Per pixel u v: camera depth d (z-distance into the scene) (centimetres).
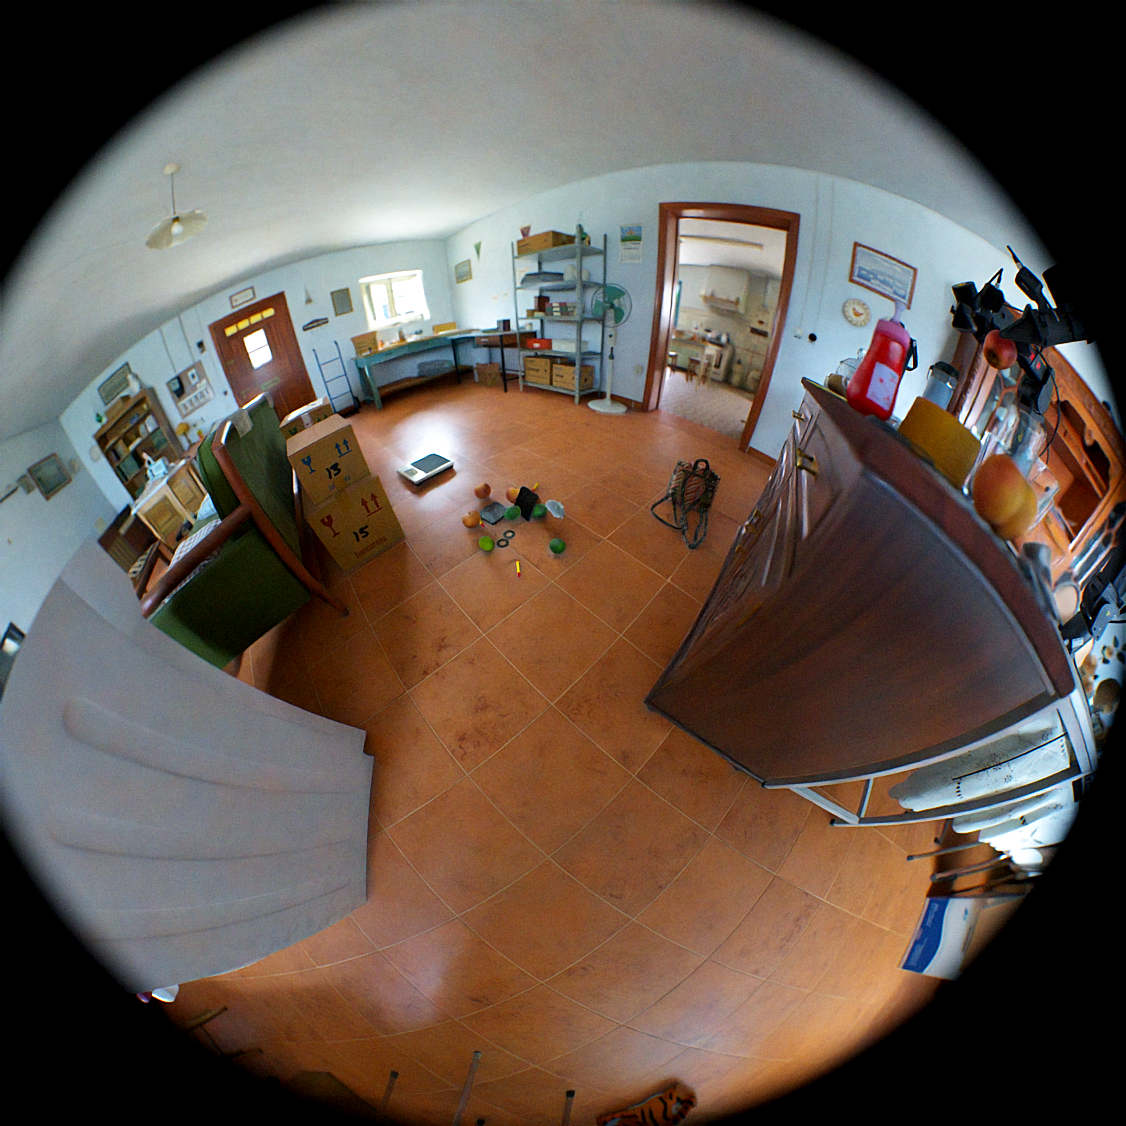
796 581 22.1
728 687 38.8
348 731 54.9
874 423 14.6
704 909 25.3
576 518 131.0
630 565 110.5
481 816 53.2
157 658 13.4
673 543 118.0
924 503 7.2
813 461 29.7
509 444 188.4
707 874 33.6
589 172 82.3
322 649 86.8
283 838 21.5
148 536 137.6
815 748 26.7
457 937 25.1
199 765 14.1
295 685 75.4
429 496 149.4
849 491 15.3
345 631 92.7
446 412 253.5
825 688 22.7
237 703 26.0
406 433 223.2
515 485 151.9
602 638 89.8
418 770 61.4
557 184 106.1
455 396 296.7
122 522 91.4
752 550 54.2
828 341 82.6
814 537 21.1
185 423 140.7
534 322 259.1
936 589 8.0
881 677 14.9
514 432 203.3
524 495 129.5
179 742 12.5
